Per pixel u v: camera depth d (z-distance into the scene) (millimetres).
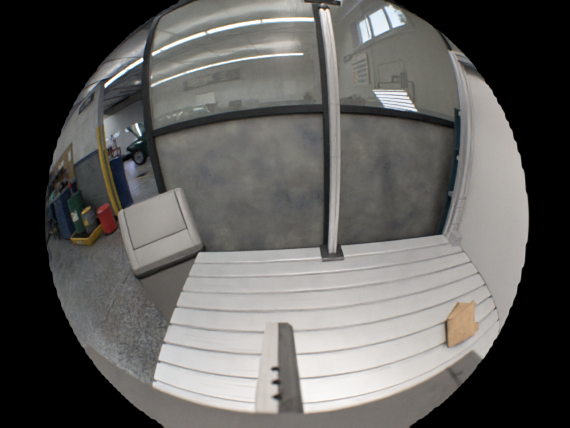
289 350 60
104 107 7368
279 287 507
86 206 2410
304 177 1399
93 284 1396
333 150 445
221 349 361
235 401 267
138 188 3723
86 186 2230
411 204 1494
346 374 309
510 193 270
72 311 936
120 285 1452
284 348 61
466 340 267
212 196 1459
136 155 5772
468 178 472
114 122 8811
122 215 745
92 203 2389
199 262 601
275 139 1274
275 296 483
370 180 1405
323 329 403
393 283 477
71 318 824
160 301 833
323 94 1108
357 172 1378
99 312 1121
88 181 2193
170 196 860
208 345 367
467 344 255
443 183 1396
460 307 336
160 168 1335
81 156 1961
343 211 1524
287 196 1466
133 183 4125
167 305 863
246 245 1667
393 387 257
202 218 1546
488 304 315
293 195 1462
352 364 317
